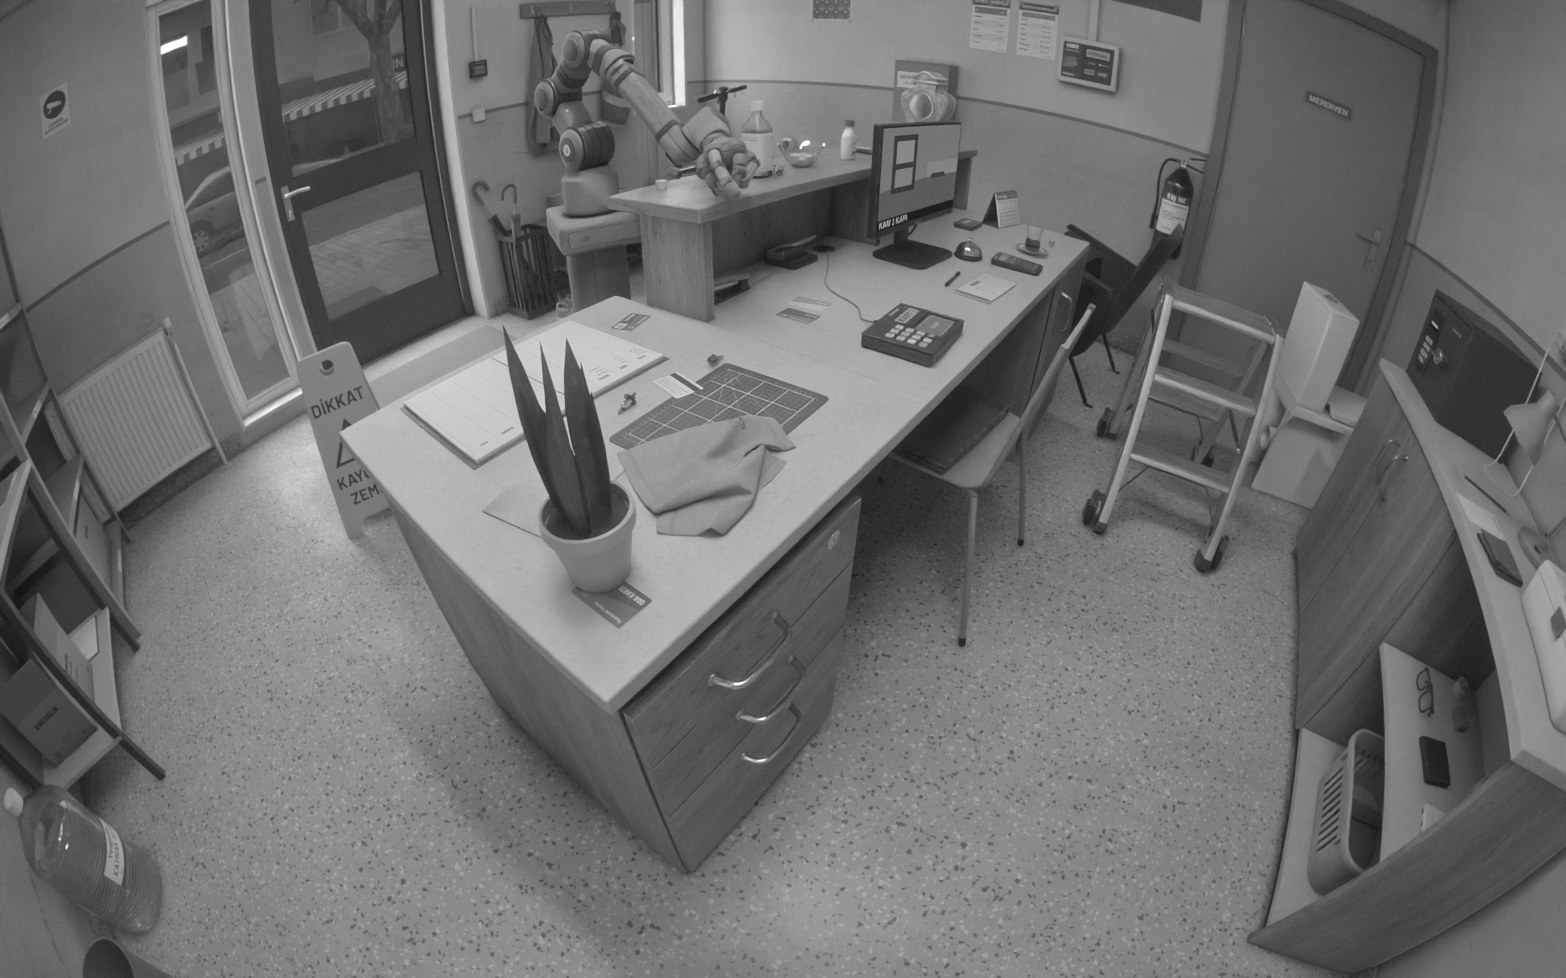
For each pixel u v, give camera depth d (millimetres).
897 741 1306
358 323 2689
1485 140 849
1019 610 1607
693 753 786
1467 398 854
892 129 1313
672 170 1097
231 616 1450
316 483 2008
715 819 978
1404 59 1187
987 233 1931
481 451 877
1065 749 1259
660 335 1215
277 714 1217
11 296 898
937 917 974
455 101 2429
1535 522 634
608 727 703
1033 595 1649
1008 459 2159
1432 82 1126
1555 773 233
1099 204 2669
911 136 1391
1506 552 551
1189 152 2227
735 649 764
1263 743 1182
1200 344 2660
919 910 989
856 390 1044
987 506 1957
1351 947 590
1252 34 1683
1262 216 2129
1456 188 1152
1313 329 1642
